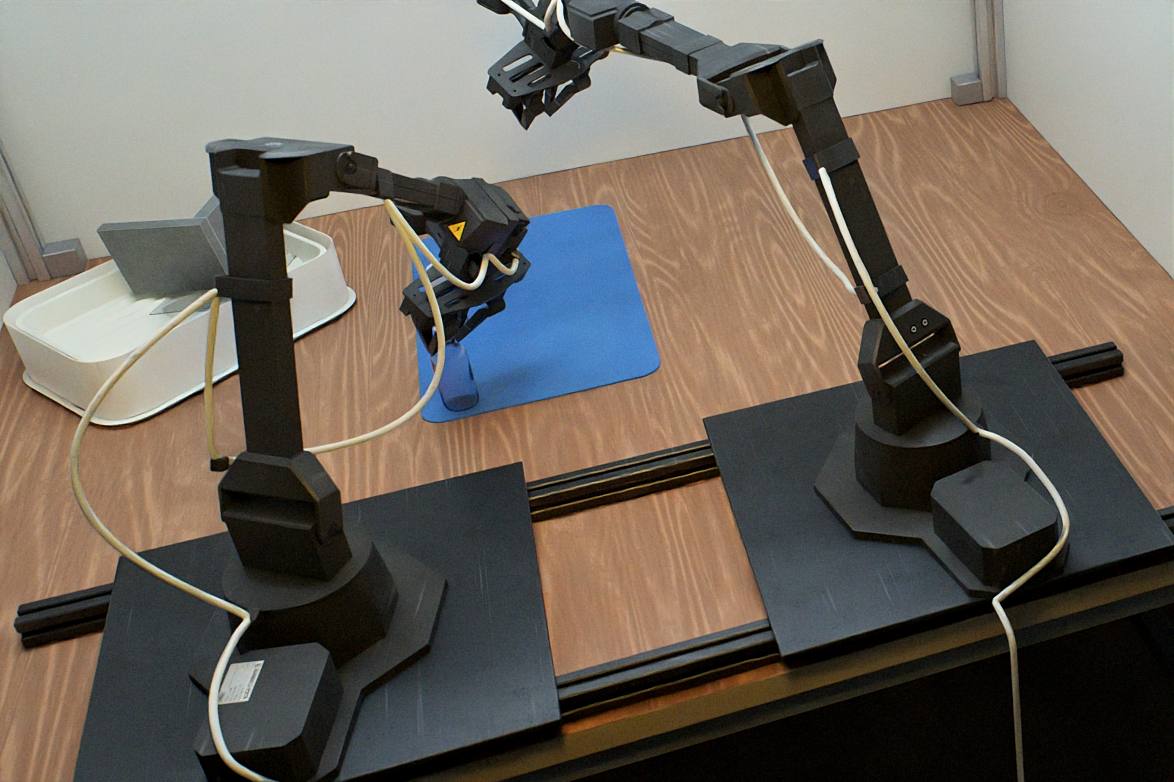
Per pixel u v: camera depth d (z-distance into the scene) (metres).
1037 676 2.381
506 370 1.786
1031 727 2.293
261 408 1.270
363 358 1.825
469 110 2.145
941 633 1.402
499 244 1.535
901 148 2.250
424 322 1.578
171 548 1.482
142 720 1.291
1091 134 2.066
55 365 1.724
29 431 1.724
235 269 1.241
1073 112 2.115
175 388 1.751
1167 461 1.591
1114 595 1.457
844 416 1.621
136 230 1.808
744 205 2.118
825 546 1.444
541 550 1.512
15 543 1.556
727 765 2.255
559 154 2.221
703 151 2.270
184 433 1.708
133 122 1.999
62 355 1.694
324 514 1.282
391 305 1.927
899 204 2.101
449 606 1.395
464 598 1.403
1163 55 1.781
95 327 1.827
